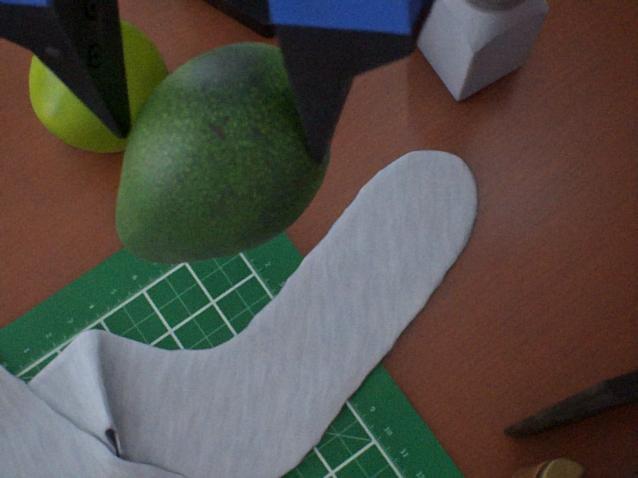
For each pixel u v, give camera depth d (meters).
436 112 0.508
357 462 0.454
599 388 0.300
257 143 0.292
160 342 0.472
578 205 0.491
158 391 0.463
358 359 0.466
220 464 0.452
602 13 0.523
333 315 0.472
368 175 0.498
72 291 0.481
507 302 0.477
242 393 0.462
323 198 0.495
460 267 0.483
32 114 0.511
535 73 0.513
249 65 0.297
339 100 0.273
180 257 0.336
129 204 0.323
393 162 0.498
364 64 0.256
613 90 0.509
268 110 0.291
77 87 0.305
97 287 0.481
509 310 0.476
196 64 0.305
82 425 0.458
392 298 0.476
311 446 0.455
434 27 0.481
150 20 0.526
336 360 0.465
